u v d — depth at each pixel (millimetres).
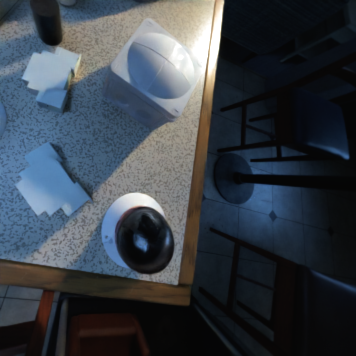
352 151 1654
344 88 1023
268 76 1527
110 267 175
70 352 506
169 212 205
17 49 194
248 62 1489
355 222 1452
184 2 290
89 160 191
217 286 993
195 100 252
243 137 1022
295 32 1087
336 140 786
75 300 656
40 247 162
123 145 206
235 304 1001
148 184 205
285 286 640
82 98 204
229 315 766
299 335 556
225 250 1055
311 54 1534
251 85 1438
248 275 1064
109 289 170
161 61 164
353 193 1525
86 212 179
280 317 620
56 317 611
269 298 1072
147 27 179
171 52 170
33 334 270
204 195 1093
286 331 593
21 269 154
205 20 295
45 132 184
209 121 251
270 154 1334
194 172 226
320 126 772
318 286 586
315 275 597
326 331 553
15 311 721
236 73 1416
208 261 1009
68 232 171
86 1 234
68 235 171
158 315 728
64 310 582
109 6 243
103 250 177
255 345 984
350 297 613
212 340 741
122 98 199
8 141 173
